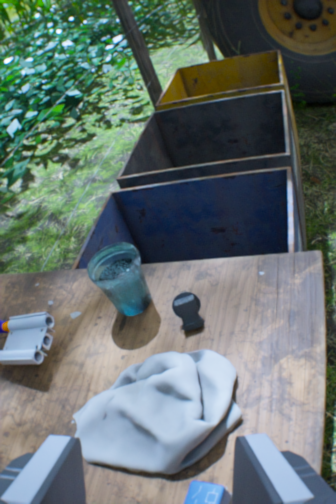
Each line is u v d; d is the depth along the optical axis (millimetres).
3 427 435
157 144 1630
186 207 1227
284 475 62
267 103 1478
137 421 351
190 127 1631
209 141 1658
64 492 68
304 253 488
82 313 538
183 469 342
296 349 398
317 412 340
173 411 362
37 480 61
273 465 67
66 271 615
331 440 1051
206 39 3536
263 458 71
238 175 1108
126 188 1319
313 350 390
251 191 1135
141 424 349
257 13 2138
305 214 1795
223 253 1325
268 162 1137
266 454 73
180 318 480
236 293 480
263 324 435
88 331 511
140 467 345
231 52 2325
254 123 1552
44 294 592
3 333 558
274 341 415
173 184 1178
